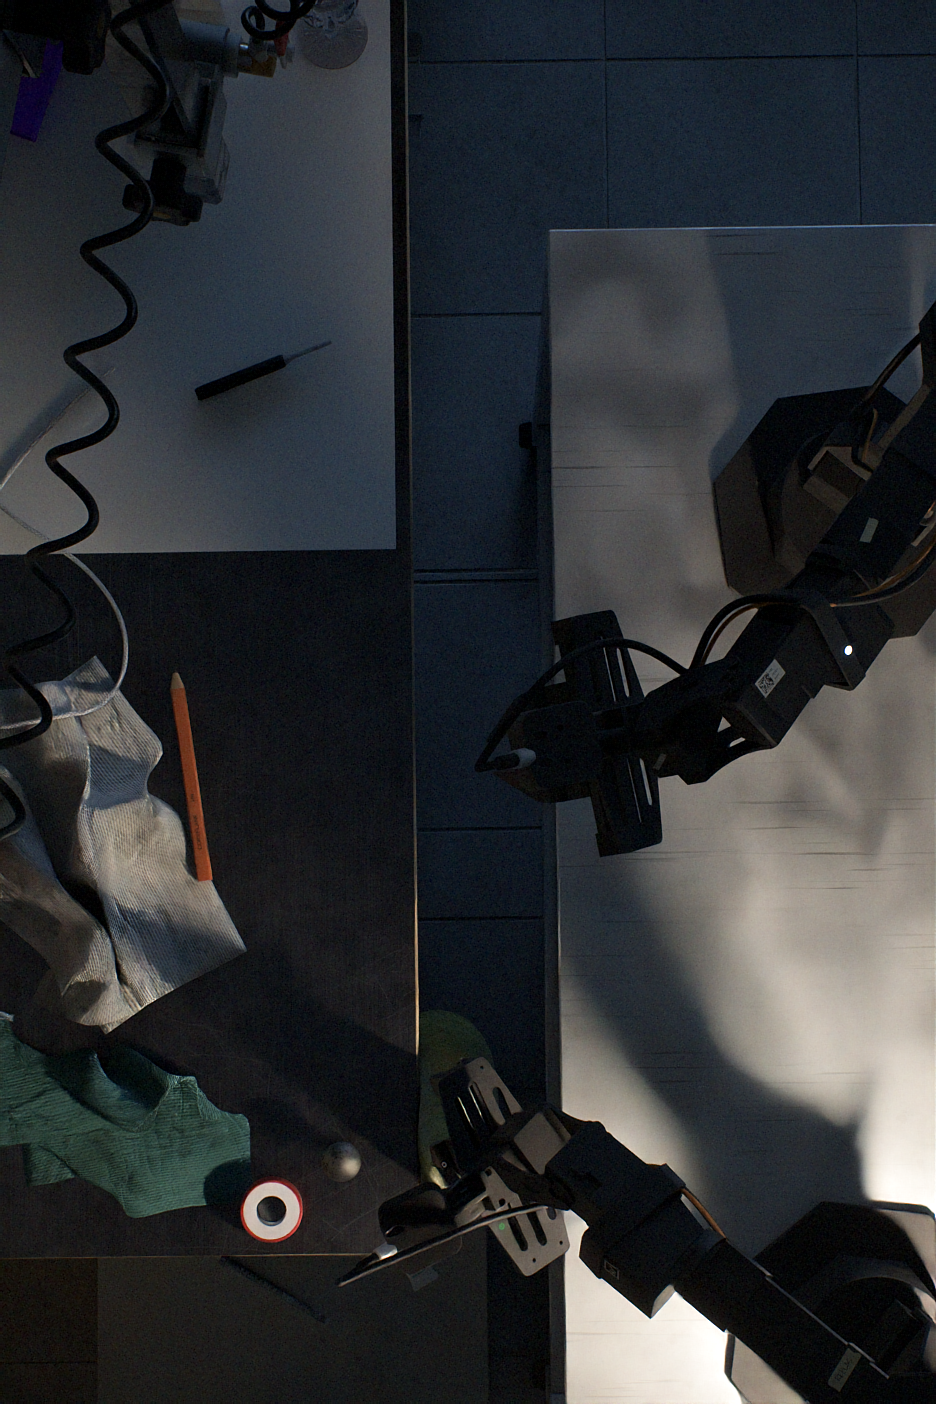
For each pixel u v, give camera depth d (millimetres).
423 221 2748
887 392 1840
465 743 2717
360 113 1894
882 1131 1820
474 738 2717
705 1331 1813
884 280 1854
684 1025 1825
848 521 1374
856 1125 1820
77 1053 1846
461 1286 2546
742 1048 1824
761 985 1826
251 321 1885
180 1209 1853
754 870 1831
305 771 1870
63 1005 1841
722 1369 1811
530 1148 1516
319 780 1870
